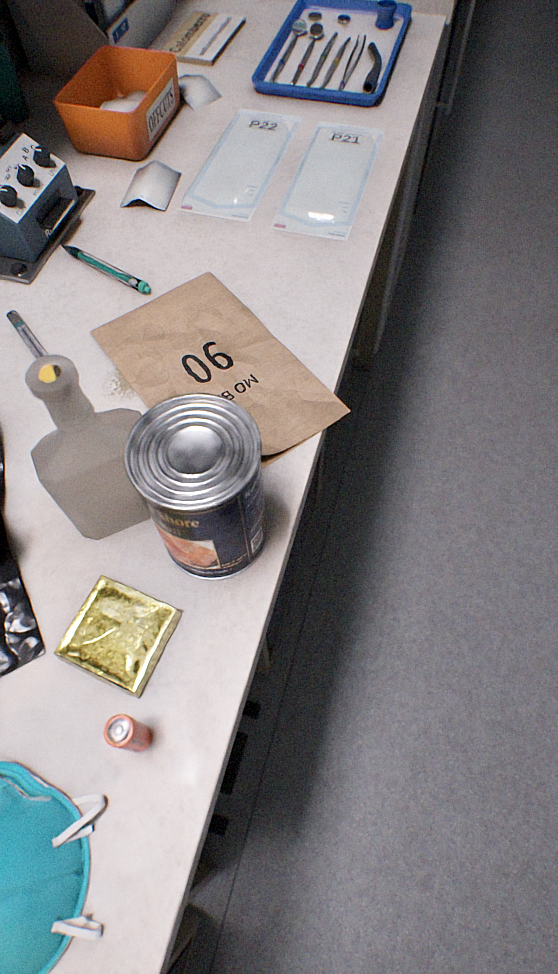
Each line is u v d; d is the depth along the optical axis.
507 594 1.329
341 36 0.830
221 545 0.367
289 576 1.121
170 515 0.327
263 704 1.223
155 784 0.351
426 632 1.290
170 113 0.721
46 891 0.306
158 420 0.349
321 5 0.873
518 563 1.367
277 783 1.146
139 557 0.428
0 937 0.286
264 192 0.652
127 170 0.681
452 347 1.720
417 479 1.492
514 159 2.195
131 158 0.685
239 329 0.539
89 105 0.712
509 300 1.813
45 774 0.356
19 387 0.515
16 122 0.736
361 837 1.096
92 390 0.511
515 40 2.672
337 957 1.006
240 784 1.147
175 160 0.689
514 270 1.882
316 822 1.110
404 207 1.243
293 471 0.462
